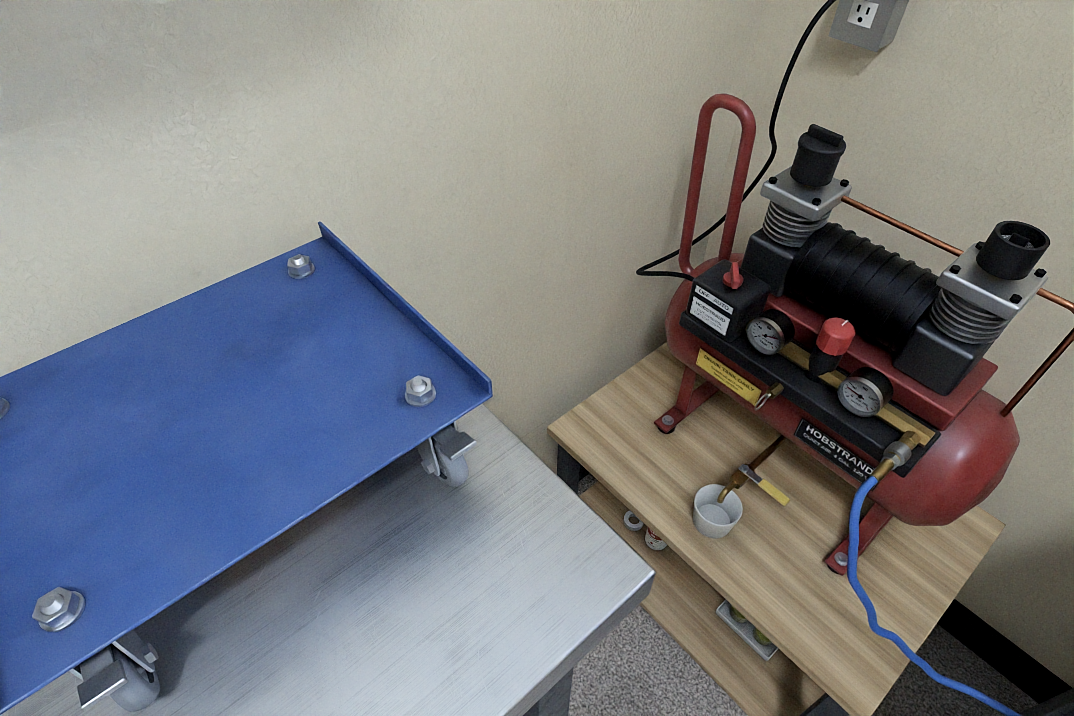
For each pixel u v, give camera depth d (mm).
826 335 745
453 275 827
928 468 757
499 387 1056
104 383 438
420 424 415
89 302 541
